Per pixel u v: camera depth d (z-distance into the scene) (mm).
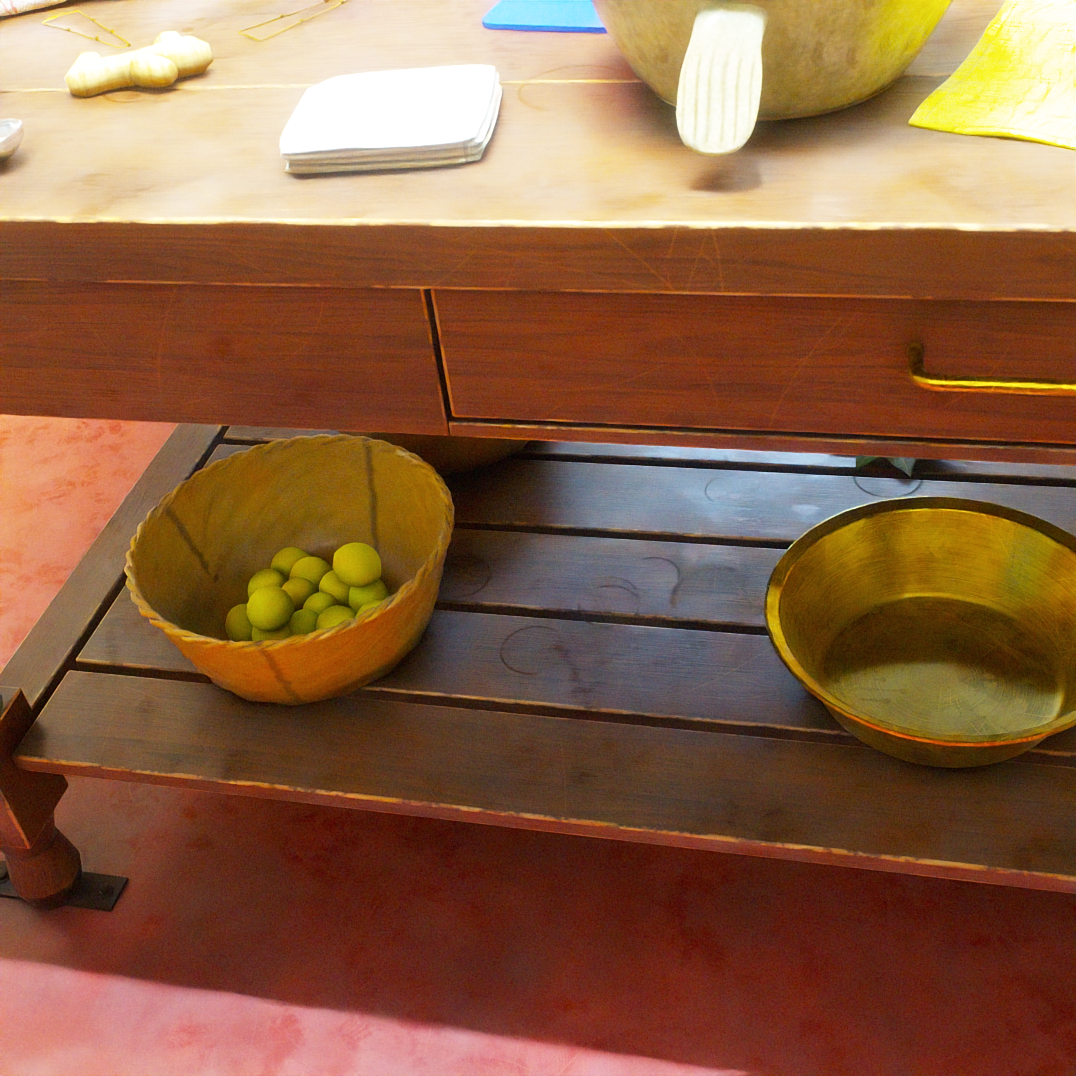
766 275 671
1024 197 646
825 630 1245
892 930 1261
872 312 736
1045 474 1398
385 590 1322
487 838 1393
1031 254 633
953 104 730
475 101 763
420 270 714
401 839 1404
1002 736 1035
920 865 1059
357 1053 1224
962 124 710
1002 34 794
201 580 1356
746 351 769
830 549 1244
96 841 1445
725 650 1253
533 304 780
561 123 771
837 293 669
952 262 645
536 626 1304
